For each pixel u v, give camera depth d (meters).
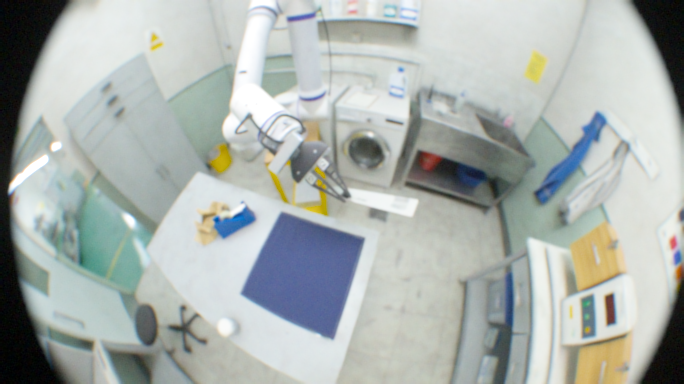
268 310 0.470
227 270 0.536
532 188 1.138
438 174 1.747
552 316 0.345
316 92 0.771
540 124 1.009
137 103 0.593
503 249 1.413
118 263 0.977
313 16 0.449
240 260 0.565
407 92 1.522
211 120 1.832
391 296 1.237
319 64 0.665
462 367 0.703
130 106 0.536
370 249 0.615
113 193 0.670
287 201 1.292
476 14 0.675
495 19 0.621
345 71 1.531
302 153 0.369
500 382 0.536
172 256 0.527
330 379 0.352
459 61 1.075
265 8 0.344
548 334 0.302
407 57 1.237
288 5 0.376
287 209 0.707
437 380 0.786
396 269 1.369
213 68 1.493
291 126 0.343
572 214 0.546
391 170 1.645
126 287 0.852
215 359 0.790
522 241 1.156
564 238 0.649
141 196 0.852
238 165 2.081
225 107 1.990
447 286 1.256
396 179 1.951
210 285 0.490
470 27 0.791
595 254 0.222
